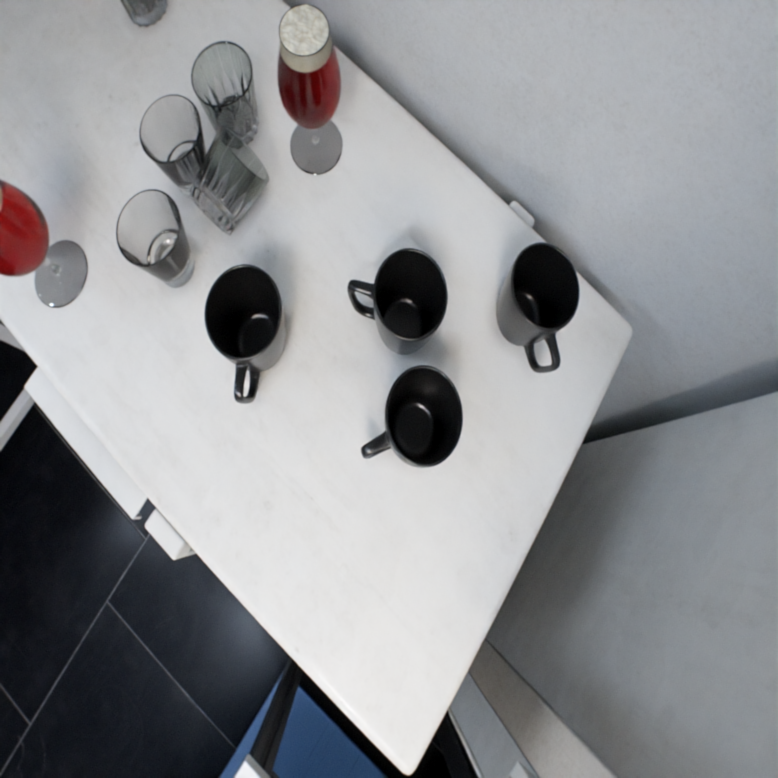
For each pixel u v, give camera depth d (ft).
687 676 1.549
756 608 1.428
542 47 1.837
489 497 1.950
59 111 2.114
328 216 2.117
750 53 1.312
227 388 1.946
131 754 4.091
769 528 1.546
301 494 1.894
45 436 4.529
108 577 4.351
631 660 1.862
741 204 1.661
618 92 1.734
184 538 1.844
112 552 4.394
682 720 1.467
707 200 1.758
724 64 1.390
